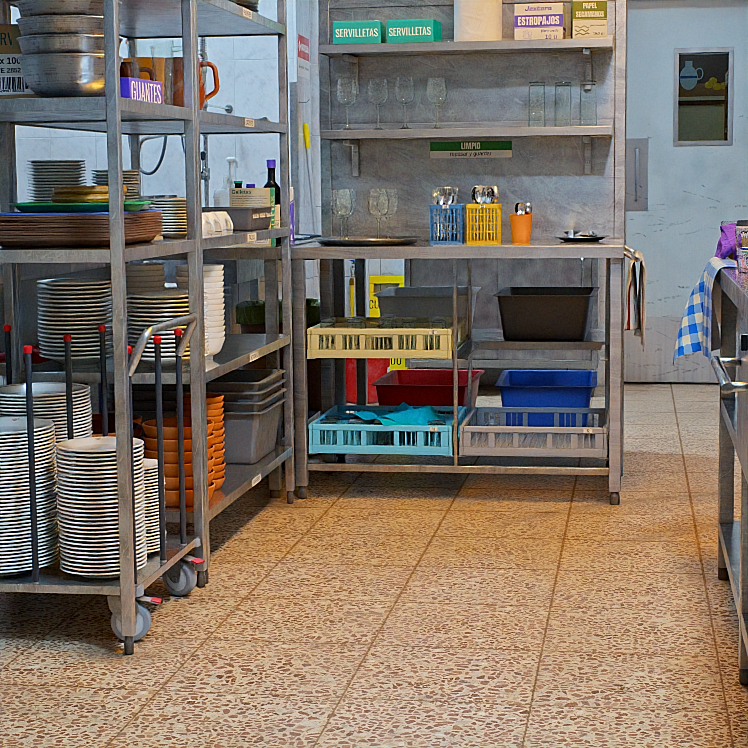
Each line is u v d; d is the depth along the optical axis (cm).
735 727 324.4
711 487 577.5
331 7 598.8
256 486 588.9
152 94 413.0
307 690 351.0
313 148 877.0
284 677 360.5
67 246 382.4
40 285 454.8
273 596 431.4
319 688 352.3
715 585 438.0
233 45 836.9
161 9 461.7
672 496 561.8
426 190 601.8
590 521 522.1
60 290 447.8
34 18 374.9
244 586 442.5
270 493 566.7
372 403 807.5
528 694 346.7
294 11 829.6
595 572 454.0
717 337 430.2
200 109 475.2
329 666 368.3
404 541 495.9
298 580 448.5
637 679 356.2
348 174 605.6
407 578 449.5
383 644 385.4
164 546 405.9
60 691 352.2
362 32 580.0
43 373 445.1
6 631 400.3
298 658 374.8
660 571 454.3
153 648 384.2
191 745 317.4
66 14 374.1
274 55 834.2
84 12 375.1
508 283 817.9
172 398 517.4
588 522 520.6
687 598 424.7
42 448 398.2
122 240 367.9
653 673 360.5
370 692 349.2
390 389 621.7
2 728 328.6
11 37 401.7
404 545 490.4
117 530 386.2
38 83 378.7
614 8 583.6
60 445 391.0
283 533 509.1
